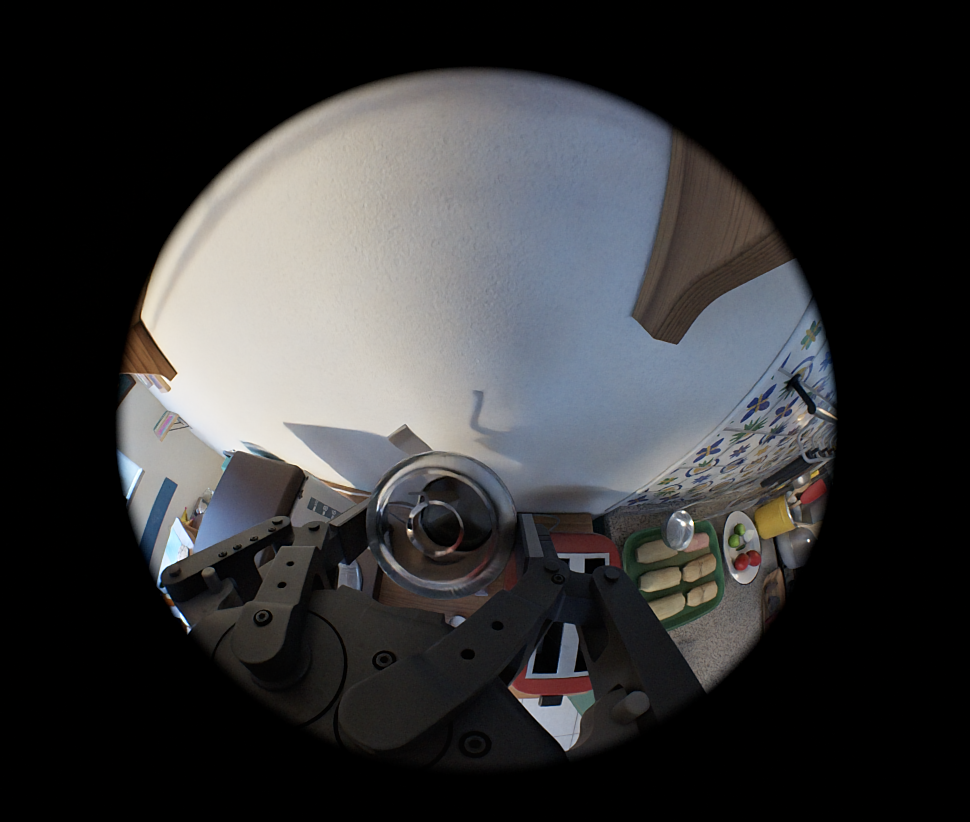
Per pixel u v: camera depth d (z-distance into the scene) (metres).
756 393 0.102
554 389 0.163
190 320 0.103
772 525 0.212
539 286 0.102
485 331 0.131
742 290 0.056
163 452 0.509
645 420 0.175
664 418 0.168
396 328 0.134
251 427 0.327
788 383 0.075
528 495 0.368
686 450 0.206
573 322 0.116
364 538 0.086
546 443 0.226
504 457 0.261
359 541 0.082
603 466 0.256
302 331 0.136
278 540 0.053
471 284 0.106
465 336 0.135
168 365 0.161
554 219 0.071
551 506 0.416
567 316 0.114
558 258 0.087
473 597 0.344
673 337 0.079
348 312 0.124
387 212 0.073
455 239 0.086
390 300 0.117
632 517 0.411
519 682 0.132
